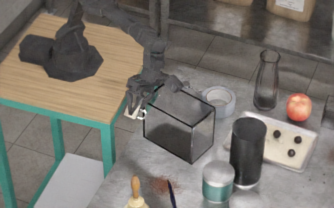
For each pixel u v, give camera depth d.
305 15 4.076
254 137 2.275
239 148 2.189
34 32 2.822
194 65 4.135
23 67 2.669
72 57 2.599
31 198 3.421
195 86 2.632
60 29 2.552
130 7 4.204
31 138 3.707
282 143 2.424
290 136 2.447
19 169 3.553
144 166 2.350
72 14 2.474
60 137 3.317
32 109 2.559
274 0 4.096
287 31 4.041
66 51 2.606
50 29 2.836
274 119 2.492
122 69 2.665
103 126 2.495
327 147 2.417
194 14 4.146
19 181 3.496
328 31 4.047
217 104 2.564
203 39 4.308
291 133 2.458
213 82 2.648
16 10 4.269
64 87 2.591
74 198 3.098
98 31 2.828
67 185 3.151
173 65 4.134
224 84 2.641
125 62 2.694
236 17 4.129
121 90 2.582
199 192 2.273
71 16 2.487
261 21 4.105
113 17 2.248
